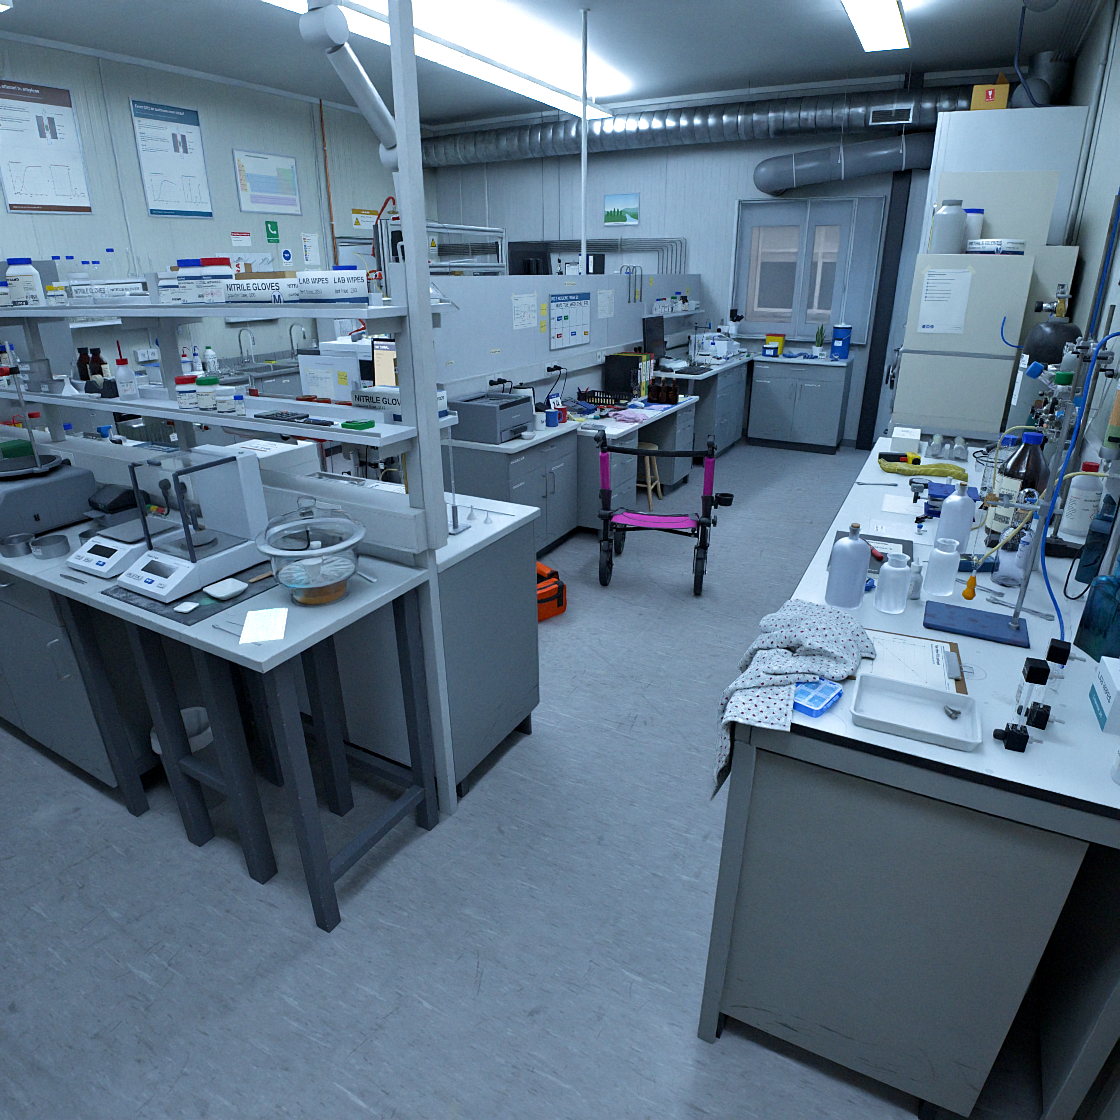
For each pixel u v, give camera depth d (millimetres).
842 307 6645
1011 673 1337
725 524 4963
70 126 4846
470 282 3955
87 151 4990
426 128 8017
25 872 2054
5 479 2198
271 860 2049
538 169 7710
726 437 6620
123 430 4966
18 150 4593
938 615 1537
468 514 2398
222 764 1886
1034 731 1164
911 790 1139
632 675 3121
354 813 2322
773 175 6117
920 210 6137
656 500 5485
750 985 1498
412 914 1948
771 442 7085
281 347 6901
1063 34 4602
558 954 1830
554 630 3516
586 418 4745
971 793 1090
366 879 2063
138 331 5619
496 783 2463
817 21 4614
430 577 1978
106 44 4772
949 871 1176
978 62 5366
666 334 6730
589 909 1965
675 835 2227
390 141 2212
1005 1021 1222
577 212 7672
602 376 5669
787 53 5342
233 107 5932
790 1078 1521
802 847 1307
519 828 2261
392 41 1461
